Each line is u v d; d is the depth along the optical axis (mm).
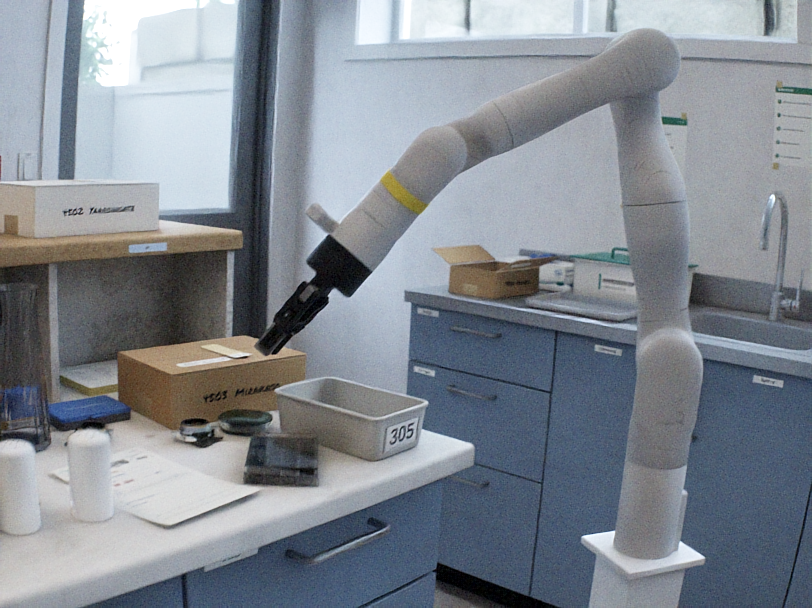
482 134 1123
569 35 2971
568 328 2194
